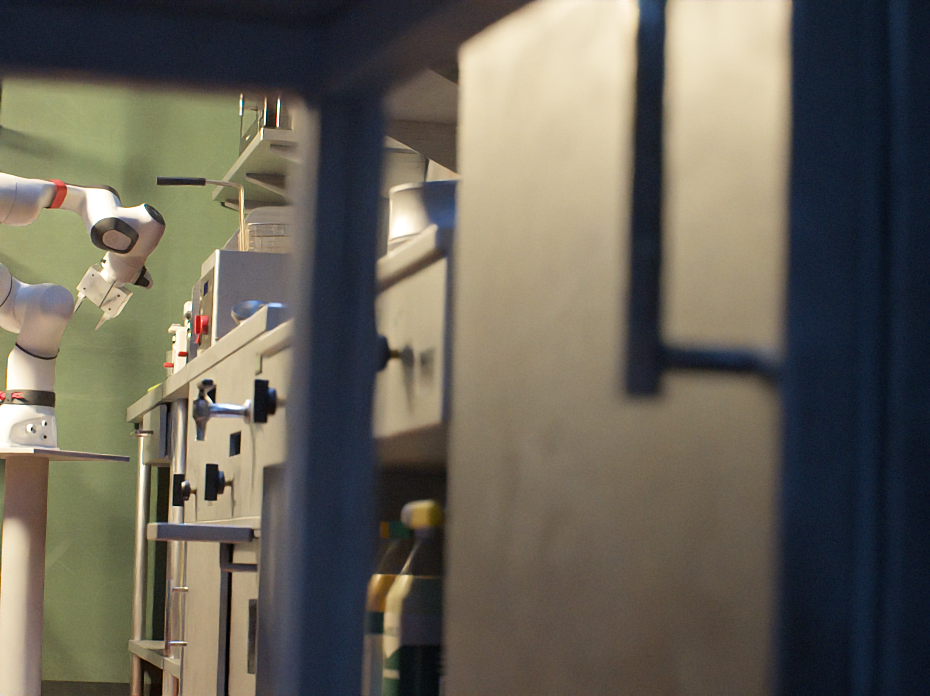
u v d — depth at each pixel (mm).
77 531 6500
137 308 6583
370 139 1203
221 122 6672
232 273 5219
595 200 1366
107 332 6560
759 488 1068
